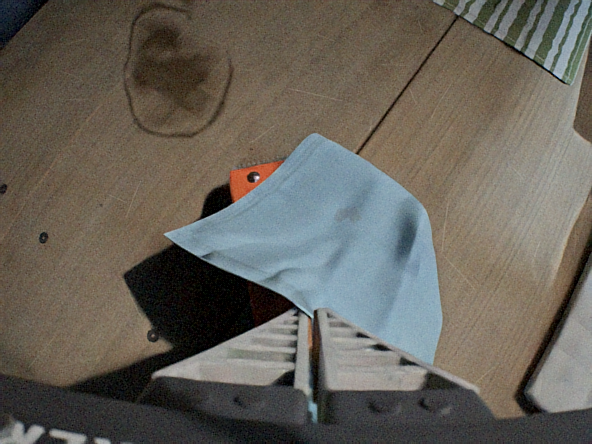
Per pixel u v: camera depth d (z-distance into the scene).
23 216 0.219
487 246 0.206
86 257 0.211
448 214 0.211
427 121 0.225
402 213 0.163
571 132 0.221
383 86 0.231
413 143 0.221
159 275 0.207
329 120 0.226
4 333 0.201
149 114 0.231
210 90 0.234
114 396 0.192
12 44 0.257
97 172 0.223
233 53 0.240
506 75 0.232
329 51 0.238
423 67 0.234
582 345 0.178
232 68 0.236
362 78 0.232
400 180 0.216
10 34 1.058
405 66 0.234
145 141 0.227
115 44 0.248
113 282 0.207
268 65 0.237
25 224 0.217
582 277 0.194
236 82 0.234
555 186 0.213
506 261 0.203
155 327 0.201
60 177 0.224
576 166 0.216
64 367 0.196
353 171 0.178
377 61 0.235
